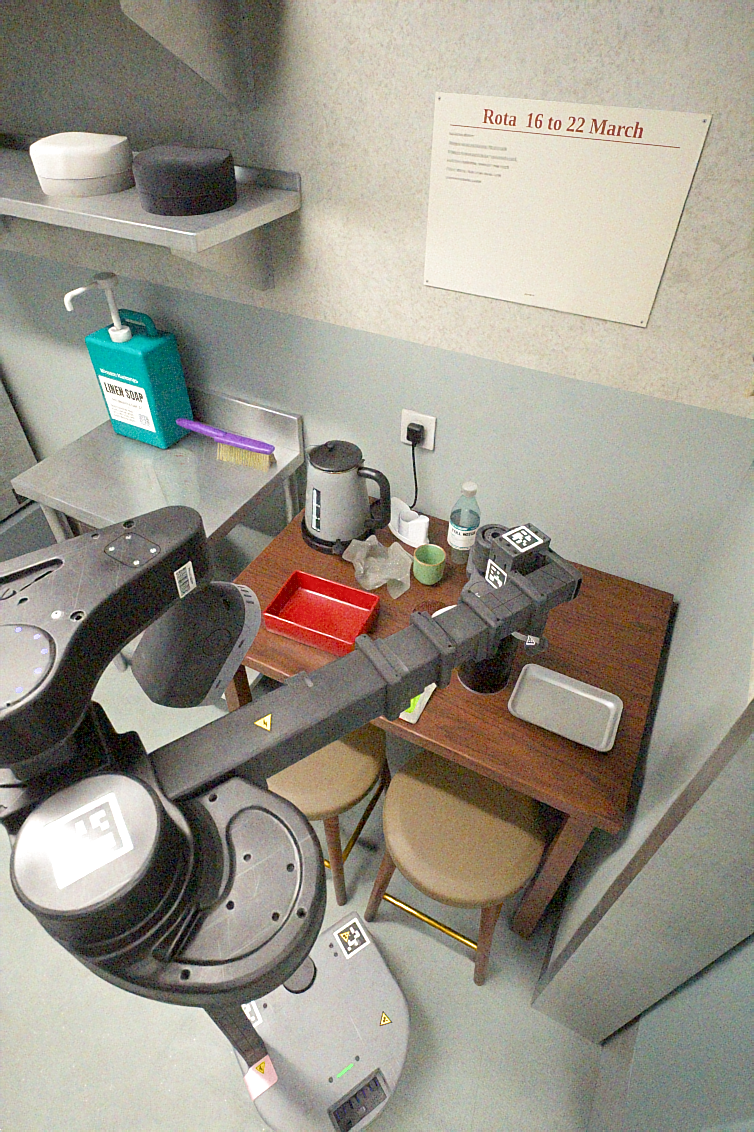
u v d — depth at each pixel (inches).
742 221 36.20
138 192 42.42
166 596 17.71
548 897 51.76
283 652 48.23
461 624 21.96
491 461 54.58
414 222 44.92
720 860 29.56
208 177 41.20
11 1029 54.00
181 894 14.56
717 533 48.01
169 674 19.84
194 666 20.01
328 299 52.12
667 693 44.57
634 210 38.16
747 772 25.14
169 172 40.10
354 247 48.21
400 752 73.70
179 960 14.35
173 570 17.53
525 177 39.77
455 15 36.46
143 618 17.24
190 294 58.65
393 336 51.43
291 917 14.98
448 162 41.30
